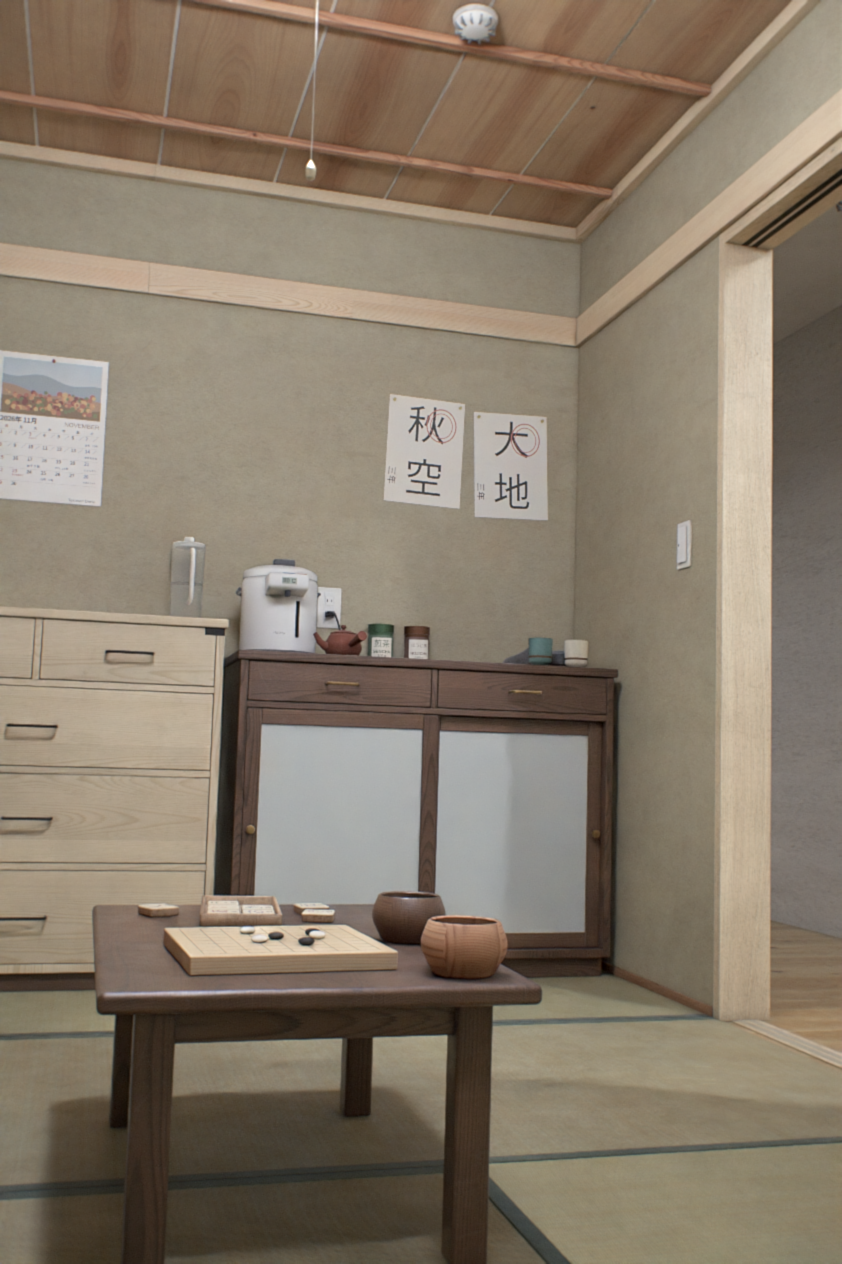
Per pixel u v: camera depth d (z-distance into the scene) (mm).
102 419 3495
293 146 3401
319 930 1586
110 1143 1819
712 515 3001
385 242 3770
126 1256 1316
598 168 3513
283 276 3675
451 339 3801
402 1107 2052
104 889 2964
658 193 3400
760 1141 1924
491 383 3824
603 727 3419
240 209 3658
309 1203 1602
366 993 1356
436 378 3777
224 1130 1898
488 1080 1437
